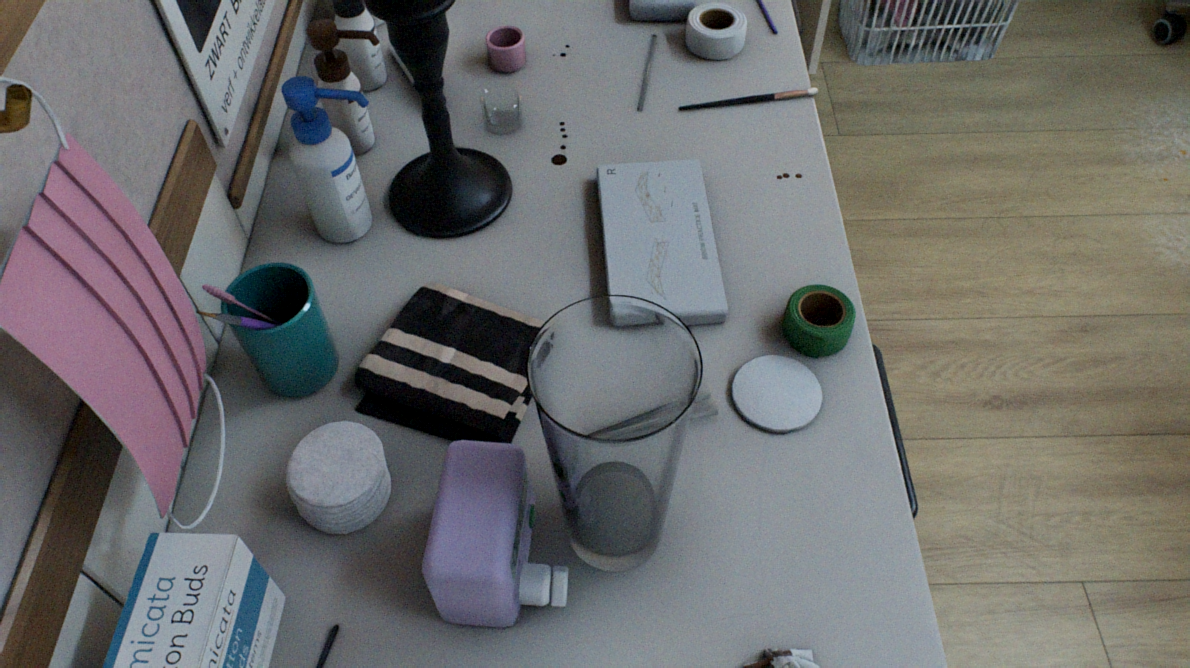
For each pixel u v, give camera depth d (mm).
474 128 764
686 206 683
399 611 522
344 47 762
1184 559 1408
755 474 568
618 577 531
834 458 573
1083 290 1724
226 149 671
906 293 1729
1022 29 2200
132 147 536
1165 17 2123
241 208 686
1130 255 1772
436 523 473
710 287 636
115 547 501
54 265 372
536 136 757
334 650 509
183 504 565
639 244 662
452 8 866
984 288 1732
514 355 607
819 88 2088
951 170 1921
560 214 703
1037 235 1808
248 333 548
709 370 615
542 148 748
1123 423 1552
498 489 483
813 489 561
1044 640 1340
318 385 606
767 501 557
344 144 637
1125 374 1610
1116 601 1372
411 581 532
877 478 564
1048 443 1533
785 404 592
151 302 436
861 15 2052
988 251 1786
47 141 453
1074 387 1597
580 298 654
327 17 862
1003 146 1961
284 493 567
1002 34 2095
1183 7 2087
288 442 589
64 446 458
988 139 1975
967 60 2131
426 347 609
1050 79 2088
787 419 585
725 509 554
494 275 669
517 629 514
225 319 513
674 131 756
